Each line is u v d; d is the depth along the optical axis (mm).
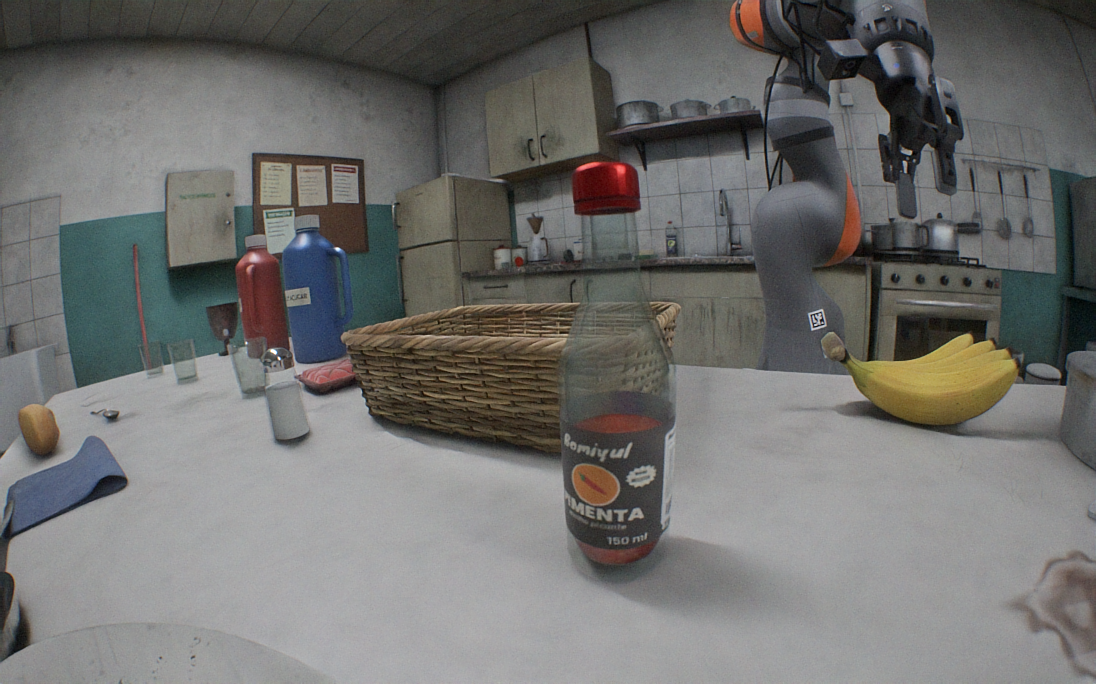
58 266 1054
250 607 134
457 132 3060
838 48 249
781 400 343
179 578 139
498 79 2736
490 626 139
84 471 204
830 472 211
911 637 80
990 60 842
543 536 199
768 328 734
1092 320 699
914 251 1168
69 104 899
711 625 125
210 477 256
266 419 397
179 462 277
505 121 2425
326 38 1979
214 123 1704
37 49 555
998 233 1125
